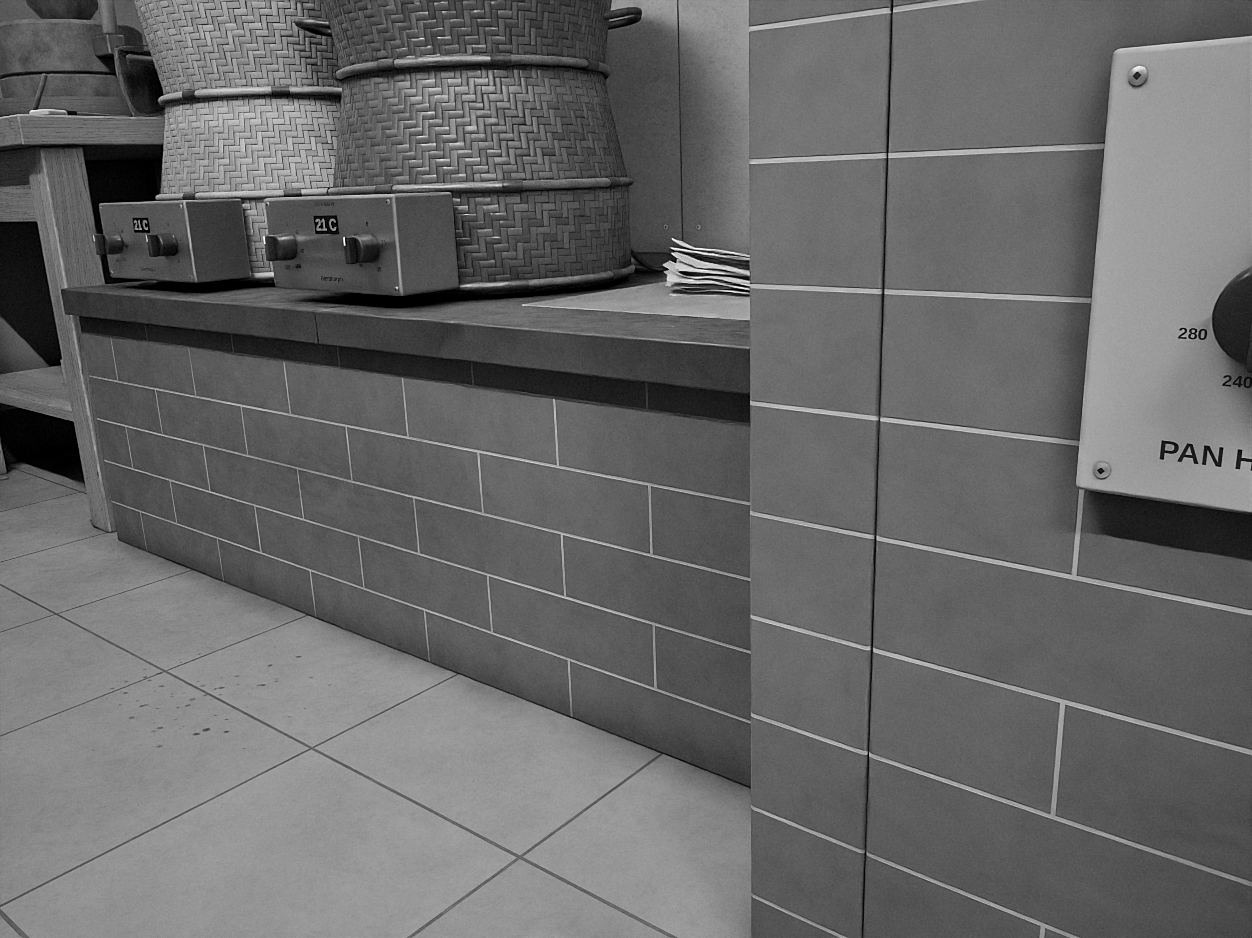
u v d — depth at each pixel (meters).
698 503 0.920
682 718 0.994
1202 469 0.460
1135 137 0.446
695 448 0.908
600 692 1.059
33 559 1.641
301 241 1.232
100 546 1.692
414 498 1.180
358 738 1.072
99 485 1.736
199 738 1.083
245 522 1.435
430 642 1.225
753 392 0.618
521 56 1.181
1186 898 0.524
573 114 1.235
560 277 1.245
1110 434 0.481
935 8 0.500
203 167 1.463
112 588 1.508
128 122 1.673
